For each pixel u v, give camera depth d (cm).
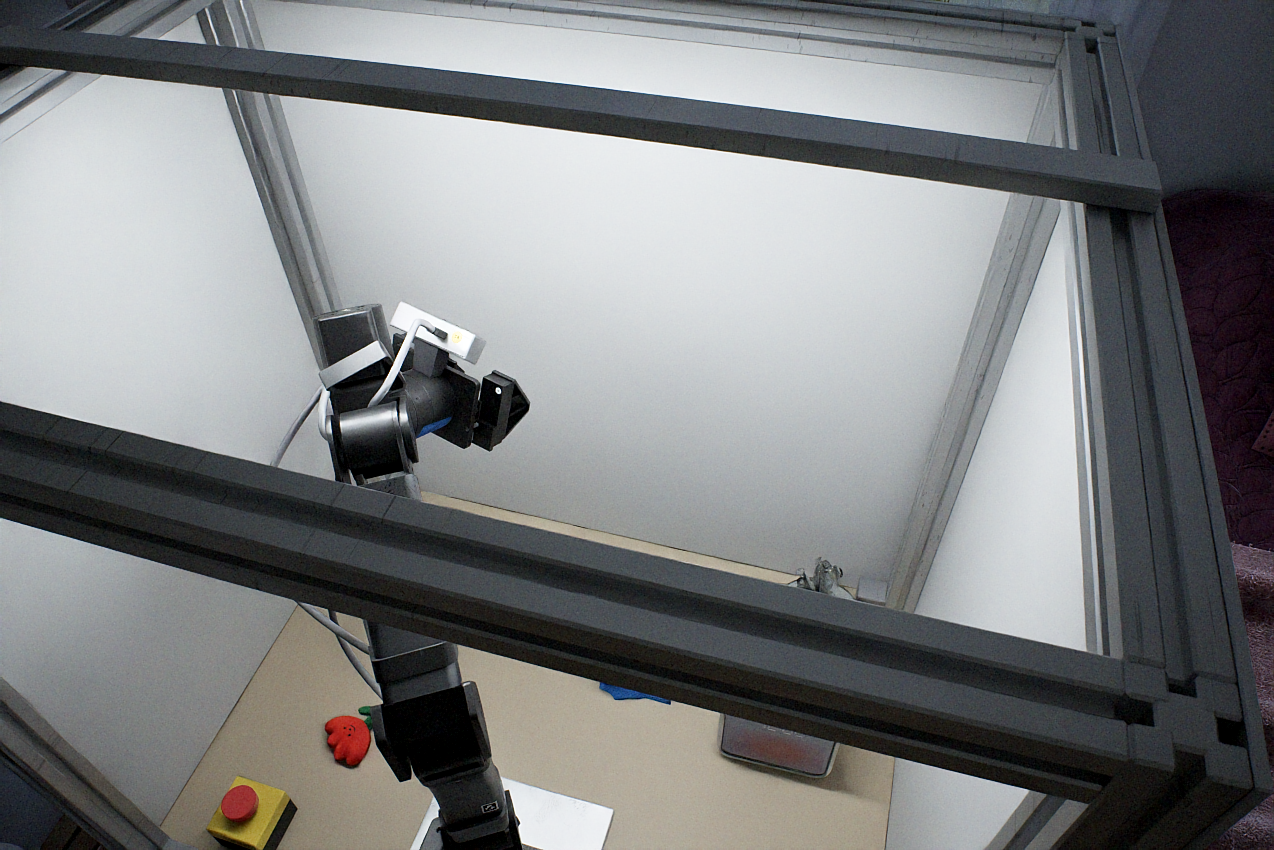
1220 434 153.3
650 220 97.3
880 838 107.4
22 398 79.1
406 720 70.1
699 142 57.3
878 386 104.4
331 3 85.0
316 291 114.0
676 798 111.2
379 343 75.9
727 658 32.8
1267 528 141.4
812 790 111.6
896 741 33.2
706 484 125.1
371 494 38.3
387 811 110.3
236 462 39.6
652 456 124.2
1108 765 30.4
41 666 86.7
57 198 78.6
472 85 60.9
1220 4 165.8
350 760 113.0
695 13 76.4
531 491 137.7
